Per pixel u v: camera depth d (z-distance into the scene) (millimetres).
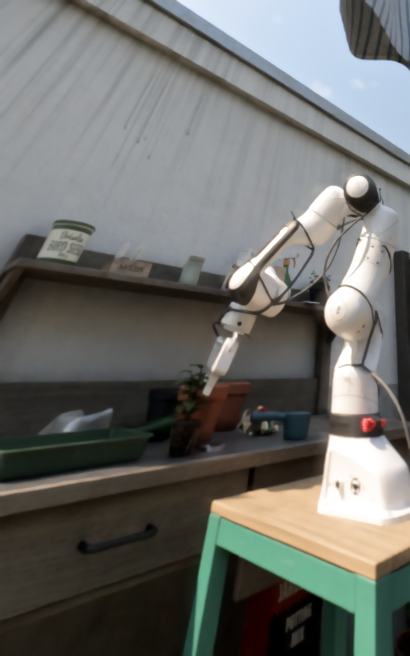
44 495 599
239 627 1149
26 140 1233
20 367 1018
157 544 696
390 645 465
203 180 1673
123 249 1215
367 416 767
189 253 1494
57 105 1345
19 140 1219
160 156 1564
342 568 520
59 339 1100
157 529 679
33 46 1363
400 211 2857
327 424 1305
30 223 1156
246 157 1915
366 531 591
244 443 957
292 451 930
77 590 603
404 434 1235
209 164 1730
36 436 782
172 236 1470
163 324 1322
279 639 977
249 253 1533
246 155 1920
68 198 1257
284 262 1693
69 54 1449
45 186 1222
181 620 1059
